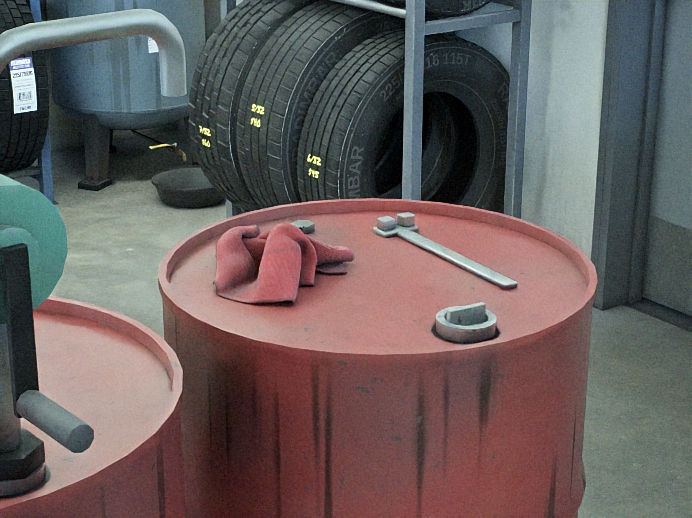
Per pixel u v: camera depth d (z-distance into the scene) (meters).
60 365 1.620
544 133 4.379
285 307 1.787
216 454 1.759
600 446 3.497
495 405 1.679
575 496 1.878
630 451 3.473
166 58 1.358
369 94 3.927
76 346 1.671
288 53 4.140
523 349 1.673
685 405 3.712
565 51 4.233
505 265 1.931
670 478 3.348
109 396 1.545
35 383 1.298
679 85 4.101
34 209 1.278
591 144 4.225
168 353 1.614
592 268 1.876
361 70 3.977
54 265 1.308
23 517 1.307
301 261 1.872
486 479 1.710
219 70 4.351
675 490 3.294
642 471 3.379
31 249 1.272
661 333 4.158
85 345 1.674
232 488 1.754
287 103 4.082
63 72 5.385
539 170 4.432
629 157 4.191
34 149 5.099
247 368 1.678
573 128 4.272
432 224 2.092
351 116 3.920
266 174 4.194
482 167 4.310
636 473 3.370
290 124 4.095
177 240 4.909
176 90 1.369
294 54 4.119
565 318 1.715
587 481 3.333
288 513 1.718
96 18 1.295
